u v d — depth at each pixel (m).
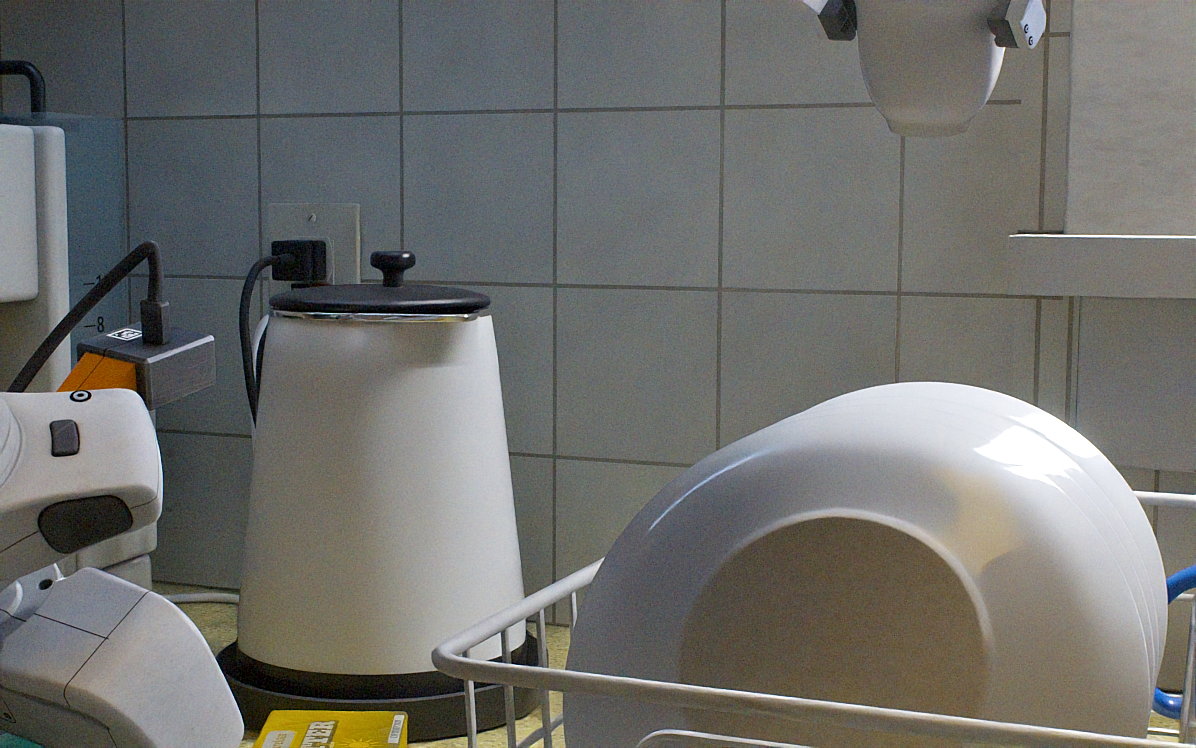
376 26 1.071
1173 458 0.900
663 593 0.582
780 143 0.977
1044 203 0.923
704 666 0.560
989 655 0.532
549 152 1.033
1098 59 0.894
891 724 0.465
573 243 1.032
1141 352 0.901
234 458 1.143
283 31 1.097
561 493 1.051
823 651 0.549
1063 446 0.676
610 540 1.041
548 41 1.026
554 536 1.056
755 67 0.978
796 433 0.605
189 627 0.632
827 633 0.552
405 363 0.834
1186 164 0.882
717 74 0.987
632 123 1.011
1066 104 0.914
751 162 0.984
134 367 0.690
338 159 1.090
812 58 0.965
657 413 1.022
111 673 0.611
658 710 0.561
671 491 0.613
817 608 0.557
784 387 0.989
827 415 0.612
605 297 1.028
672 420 1.018
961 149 0.937
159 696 0.619
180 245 1.144
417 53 1.061
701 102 0.993
